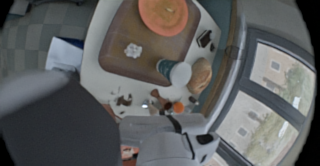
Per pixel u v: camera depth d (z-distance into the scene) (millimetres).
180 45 408
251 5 275
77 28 637
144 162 80
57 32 520
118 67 318
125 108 406
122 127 172
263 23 241
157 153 86
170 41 376
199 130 151
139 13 273
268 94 281
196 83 448
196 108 716
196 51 476
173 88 498
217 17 574
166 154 82
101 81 311
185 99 596
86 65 264
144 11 264
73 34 639
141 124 189
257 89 360
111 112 306
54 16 413
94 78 294
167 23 328
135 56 314
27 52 314
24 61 307
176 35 377
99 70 294
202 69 438
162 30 324
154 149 94
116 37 276
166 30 331
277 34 175
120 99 376
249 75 421
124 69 332
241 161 314
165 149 90
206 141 104
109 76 320
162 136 114
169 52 396
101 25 237
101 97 333
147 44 337
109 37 258
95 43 252
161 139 109
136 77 357
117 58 307
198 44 453
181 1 299
